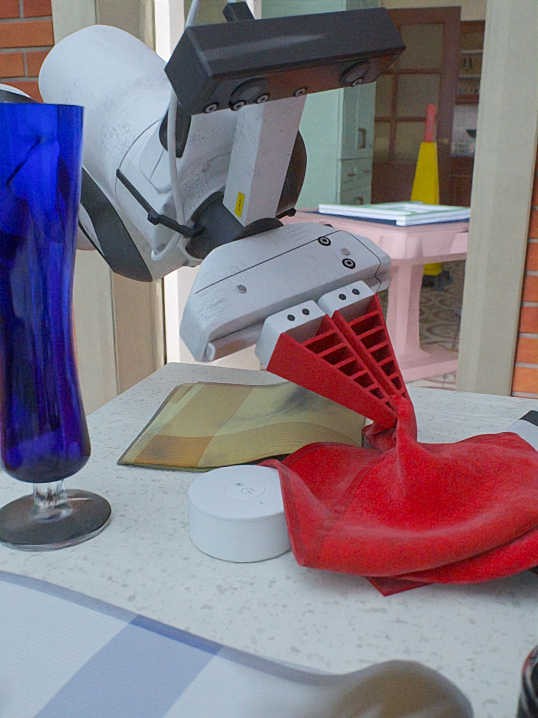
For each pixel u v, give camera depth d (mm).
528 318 1692
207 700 242
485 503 327
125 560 338
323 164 3925
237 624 293
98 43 457
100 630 277
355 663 271
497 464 340
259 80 318
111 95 437
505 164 1604
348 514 341
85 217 515
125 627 280
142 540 355
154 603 306
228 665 260
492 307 1699
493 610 302
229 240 404
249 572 329
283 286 387
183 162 390
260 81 319
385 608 304
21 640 271
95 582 321
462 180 7127
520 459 342
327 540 313
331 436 434
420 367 3315
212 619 296
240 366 3045
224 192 417
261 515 330
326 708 232
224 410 508
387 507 345
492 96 1581
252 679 253
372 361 378
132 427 495
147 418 511
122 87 437
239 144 379
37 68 1903
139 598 310
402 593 314
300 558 313
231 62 305
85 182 491
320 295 406
